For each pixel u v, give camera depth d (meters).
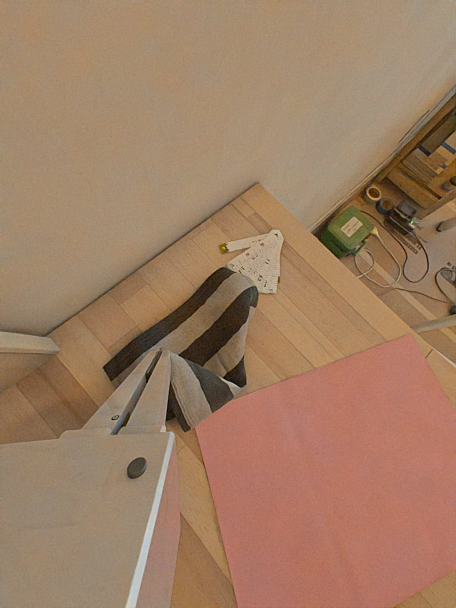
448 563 0.234
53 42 0.100
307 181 0.514
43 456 0.081
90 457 0.080
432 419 0.267
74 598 0.052
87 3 0.100
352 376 0.268
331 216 1.387
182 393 0.198
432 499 0.245
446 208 1.577
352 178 0.979
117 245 0.216
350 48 0.257
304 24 0.187
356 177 1.045
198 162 0.210
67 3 0.096
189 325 0.251
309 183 0.539
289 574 0.215
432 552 0.234
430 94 0.819
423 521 0.239
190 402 0.203
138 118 0.143
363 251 1.414
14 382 0.224
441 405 0.273
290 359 0.266
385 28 0.281
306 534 0.223
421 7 0.310
